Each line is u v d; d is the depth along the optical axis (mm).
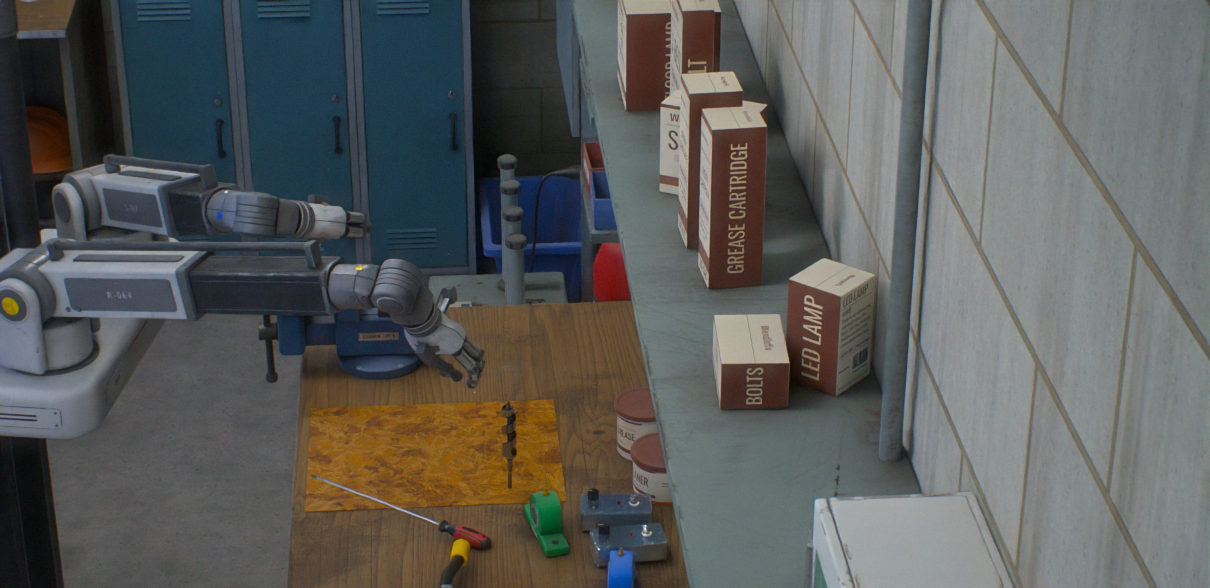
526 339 4329
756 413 2448
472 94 6675
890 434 2346
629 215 2881
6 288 3674
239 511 5440
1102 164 1659
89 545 5313
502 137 6741
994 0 1953
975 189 2045
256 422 5805
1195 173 1460
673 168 2920
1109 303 1654
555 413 4085
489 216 6357
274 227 3645
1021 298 1900
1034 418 1873
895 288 2273
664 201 2917
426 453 3963
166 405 5881
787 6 3053
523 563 3668
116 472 5595
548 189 6584
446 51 6128
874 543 2010
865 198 2559
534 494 3717
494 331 4357
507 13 6572
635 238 2823
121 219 3941
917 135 2199
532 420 4061
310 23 6066
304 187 6274
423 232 6360
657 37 3130
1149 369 1568
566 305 4450
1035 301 1856
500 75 6655
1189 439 1490
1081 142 1710
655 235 2830
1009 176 1925
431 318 3532
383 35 6096
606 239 4090
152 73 6096
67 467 5615
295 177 6259
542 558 3681
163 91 6121
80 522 5399
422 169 6275
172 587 5163
